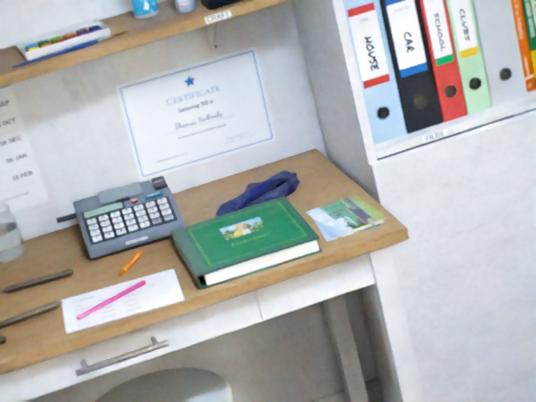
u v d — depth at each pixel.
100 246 2.980
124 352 2.767
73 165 3.176
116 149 3.191
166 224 2.997
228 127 3.242
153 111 3.187
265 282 2.762
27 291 2.927
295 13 3.178
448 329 3.143
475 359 3.182
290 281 2.820
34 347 2.692
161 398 3.028
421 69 3.005
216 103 3.219
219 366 3.406
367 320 3.432
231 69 3.206
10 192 3.156
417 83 3.012
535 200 3.108
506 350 3.196
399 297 2.880
